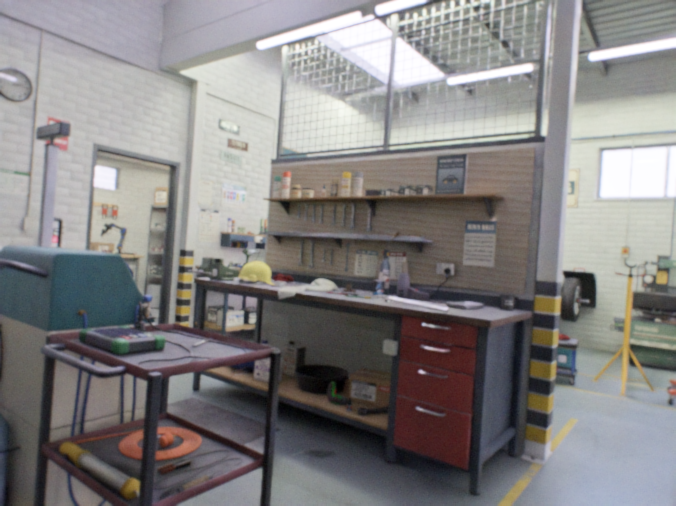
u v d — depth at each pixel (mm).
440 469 2658
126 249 8746
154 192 9139
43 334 1618
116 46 5037
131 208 8782
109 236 8477
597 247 7221
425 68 7836
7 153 4291
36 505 1453
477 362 2412
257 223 6805
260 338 4302
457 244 3235
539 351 2900
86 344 1451
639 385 5022
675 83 6730
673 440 3400
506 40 6662
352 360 3741
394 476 2533
